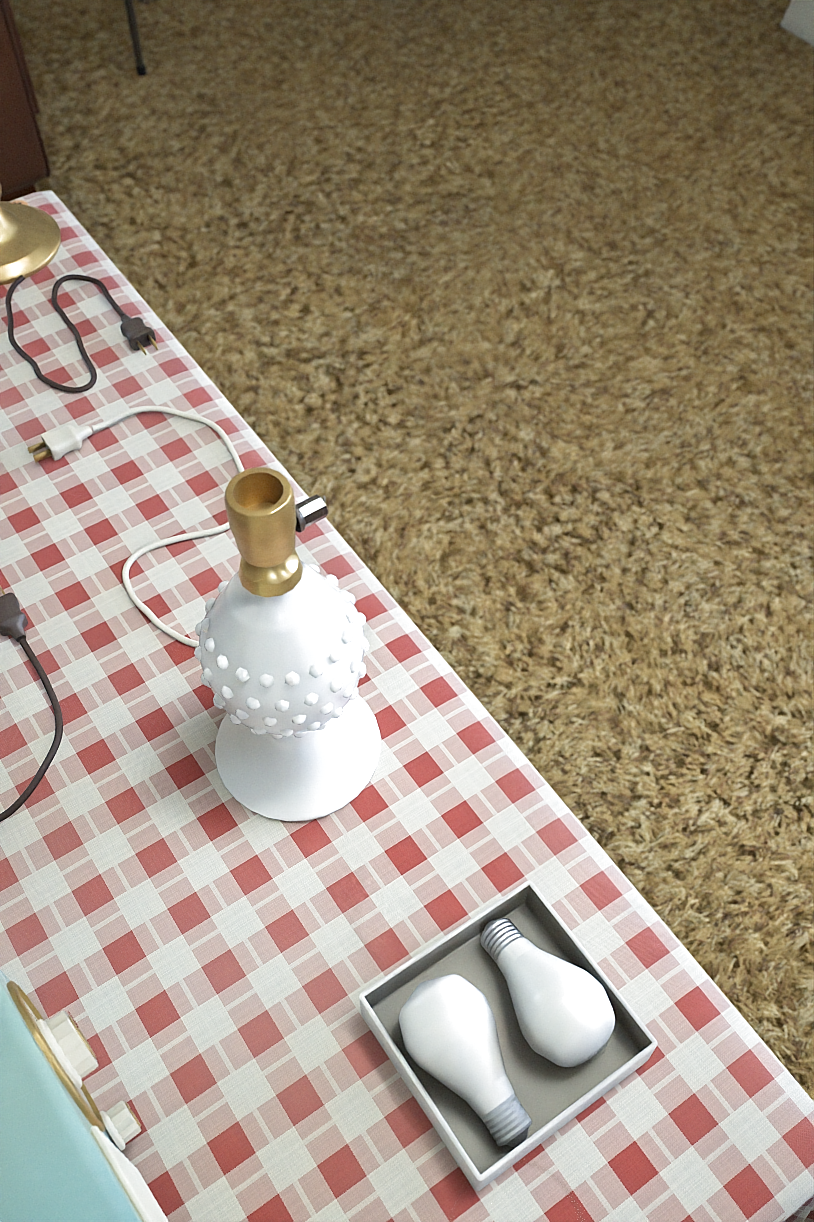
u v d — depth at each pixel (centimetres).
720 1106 74.8
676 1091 75.3
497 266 239.3
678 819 167.7
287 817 85.5
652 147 263.7
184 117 270.1
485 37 290.4
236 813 86.6
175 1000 78.6
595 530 199.5
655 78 279.7
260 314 230.4
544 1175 72.4
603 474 206.2
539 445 210.1
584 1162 72.9
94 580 99.2
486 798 87.3
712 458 208.2
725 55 285.7
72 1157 57.7
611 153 262.3
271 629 71.7
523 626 186.9
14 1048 60.7
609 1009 73.2
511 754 89.8
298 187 255.8
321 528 102.8
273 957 80.3
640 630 186.5
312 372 221.2
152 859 84.5
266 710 74.6
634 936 81.2
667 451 209.0
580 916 82.0
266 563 68.2
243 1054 76.6
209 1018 77.9
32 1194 56.8
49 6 298.6
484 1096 71.6
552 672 182.8
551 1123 70.7
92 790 87.7
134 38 272.1
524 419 213.8
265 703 74.1
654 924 82.0
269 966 80.0
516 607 188.9
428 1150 73.2
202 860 84.5
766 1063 76.5
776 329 228.4
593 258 240.7
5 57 220.1
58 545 101.4
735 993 153.0
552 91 276.5
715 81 280.1
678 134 266.1
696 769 172.3
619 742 175.3
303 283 236.1
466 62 283.7
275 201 252.9
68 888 83.2
